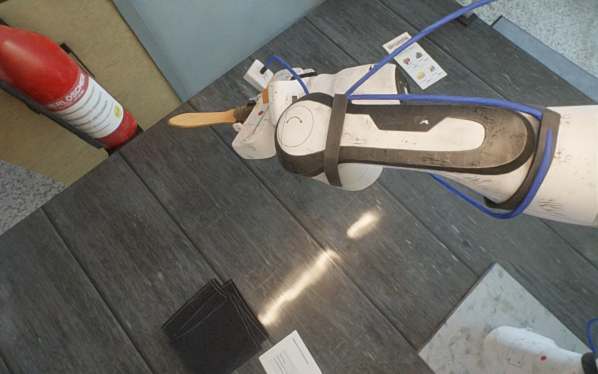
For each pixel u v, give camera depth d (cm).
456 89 94.5
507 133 23.8
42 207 82.5
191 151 87.7
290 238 80.2
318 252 79.1
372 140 28.5
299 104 32.8
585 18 197.0
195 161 86.8
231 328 70.6
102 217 81.7
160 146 88.2
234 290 75.7
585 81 181.5
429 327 73.8
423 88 94.3
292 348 72.0
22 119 87.8
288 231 80.8
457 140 25.2
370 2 105.1
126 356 71.6
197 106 92.3
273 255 78.9
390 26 101.9
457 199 83.6
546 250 79.5
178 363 71.2
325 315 74.5
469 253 79.2
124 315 74.4
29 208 157.3
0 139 87.5
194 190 84.2
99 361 71.3
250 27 143.3
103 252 78.9
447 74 96.1
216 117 53.9
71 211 82.2
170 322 72.2
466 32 101.3
